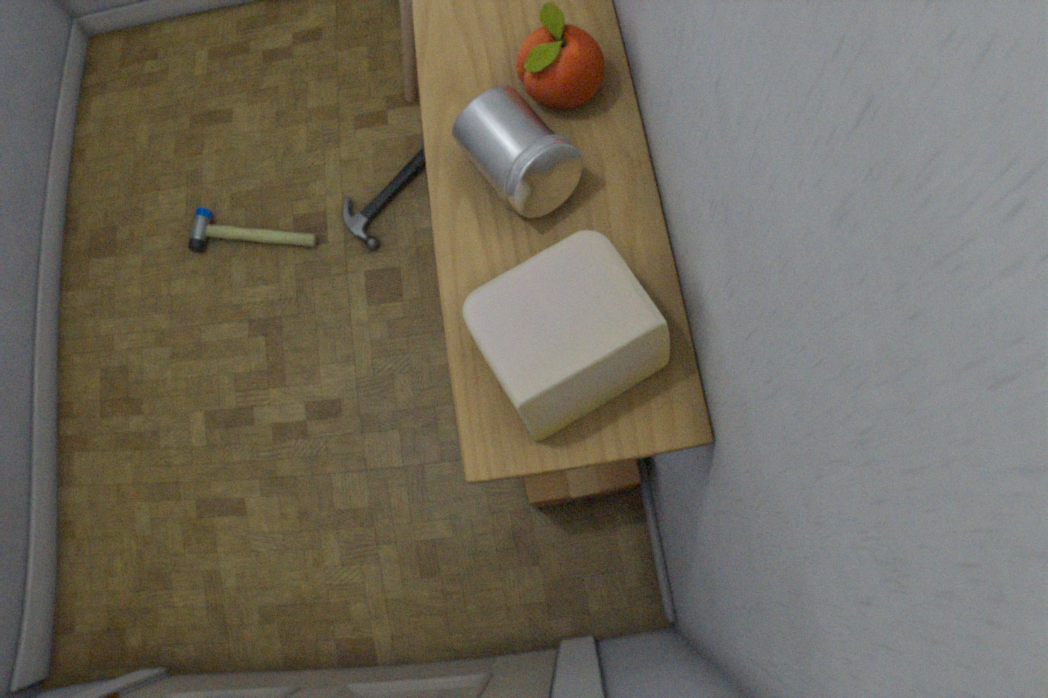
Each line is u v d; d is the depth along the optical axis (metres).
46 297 1.575
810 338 0.444
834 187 0.381
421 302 1.654
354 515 1.455
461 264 0.837
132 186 1.764
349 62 1.913
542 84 0.864
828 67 0.366
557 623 1.368
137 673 1.243
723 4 0.522
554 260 0.743
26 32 1.642
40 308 1.540
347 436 1.526
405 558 1.420
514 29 0.966
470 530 1.449
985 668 0.255
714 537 0.828
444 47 0.955
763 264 0.521
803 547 0.495
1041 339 0.219
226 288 1.659
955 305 0.274
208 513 1.440
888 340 0.337
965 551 0.271
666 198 0.843
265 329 1.621
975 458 0.264
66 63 1.823
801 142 0.418
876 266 0.343
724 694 0.764
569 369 0.695
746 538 0.668
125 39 1.954
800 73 0.404
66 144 1.780
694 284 0.761
